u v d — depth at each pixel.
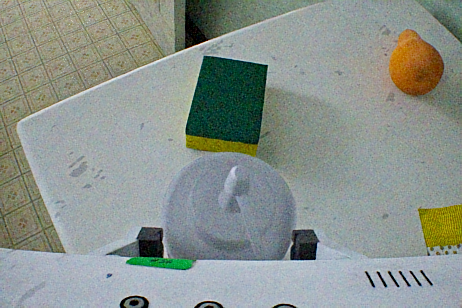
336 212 0.367
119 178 0.355
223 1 1.264
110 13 1.649
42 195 0.341
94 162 0.360
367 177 0.390
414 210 0.378
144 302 0.102
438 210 0.378
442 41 0.520
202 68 0.392
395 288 0.113
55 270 0.114
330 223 0.360
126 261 0.123
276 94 0.427
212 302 0.104
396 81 0.431
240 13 1.209
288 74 0.443
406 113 0.440
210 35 1.475
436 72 0.407
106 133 0.376
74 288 0.106
